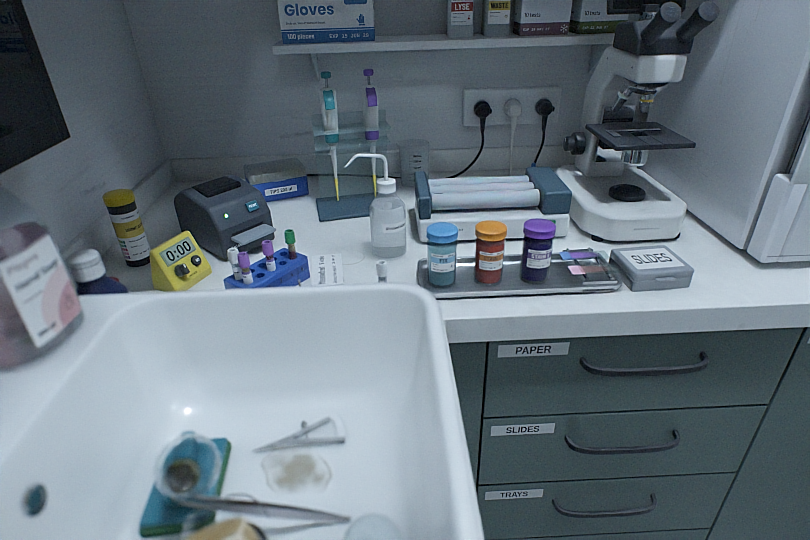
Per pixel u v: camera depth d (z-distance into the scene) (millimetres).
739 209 849
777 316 744
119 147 1019
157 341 521
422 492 399
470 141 1238
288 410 536
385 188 821
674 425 882
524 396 833
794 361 817
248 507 394
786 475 965
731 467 947
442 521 325
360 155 782
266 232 887
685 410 865
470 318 724
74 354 436
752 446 919
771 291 762
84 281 549
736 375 828
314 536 417
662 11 731
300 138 1218
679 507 1003
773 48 760
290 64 1133
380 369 542
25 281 401
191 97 1160
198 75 1137
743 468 950
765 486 980
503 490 954
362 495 448
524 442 889
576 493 967
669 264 774
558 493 965
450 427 355
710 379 830
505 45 1015
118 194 823
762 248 800
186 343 531
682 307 732
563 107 1205
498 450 897
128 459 457
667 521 1025
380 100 1180
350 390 545
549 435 882
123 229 837
